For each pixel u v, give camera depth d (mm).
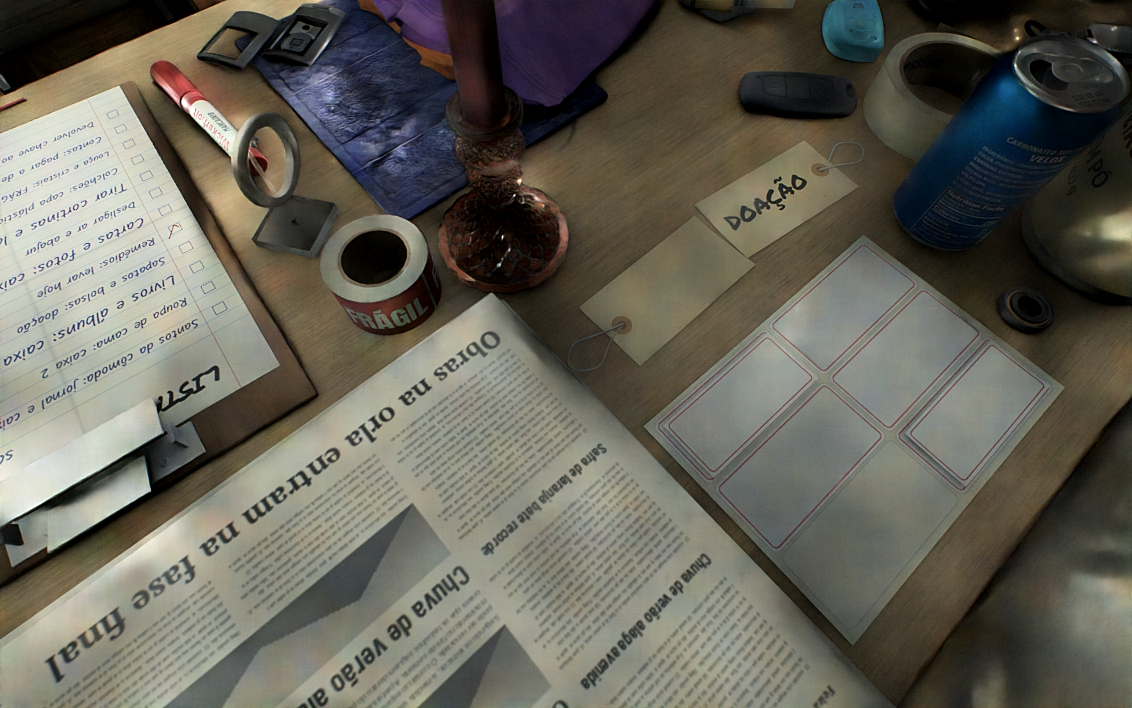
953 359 345
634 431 324
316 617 244
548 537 259
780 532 299
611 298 361
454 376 294
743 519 301
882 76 414
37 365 332
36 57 1539
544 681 234
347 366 339
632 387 336
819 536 298
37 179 394
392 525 261
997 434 321
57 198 386
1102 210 333
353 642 240
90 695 230
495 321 308
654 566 254
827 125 433
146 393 326
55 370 331
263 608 245
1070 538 340
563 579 251
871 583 288
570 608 246
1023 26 488
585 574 252
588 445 278
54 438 313
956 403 329
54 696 230
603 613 246
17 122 424
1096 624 267
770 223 389
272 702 230
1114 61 290
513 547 257
